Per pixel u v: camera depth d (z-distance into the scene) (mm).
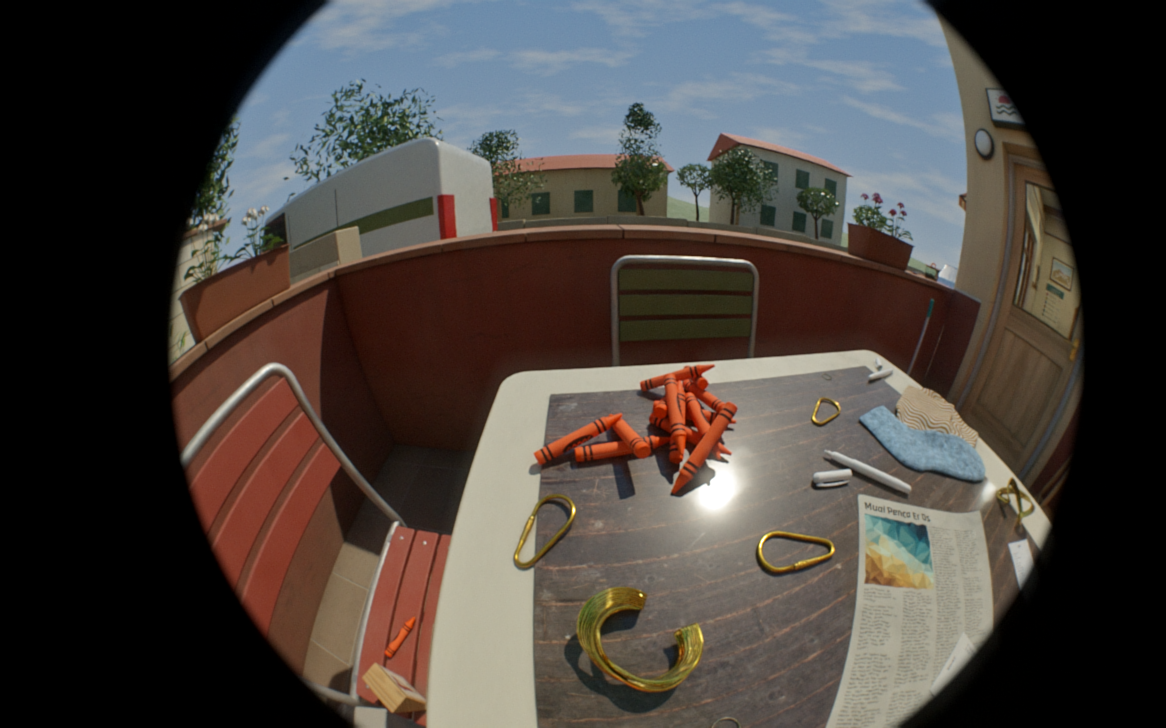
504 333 958
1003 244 584
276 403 213
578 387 398
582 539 199
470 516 206
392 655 167
